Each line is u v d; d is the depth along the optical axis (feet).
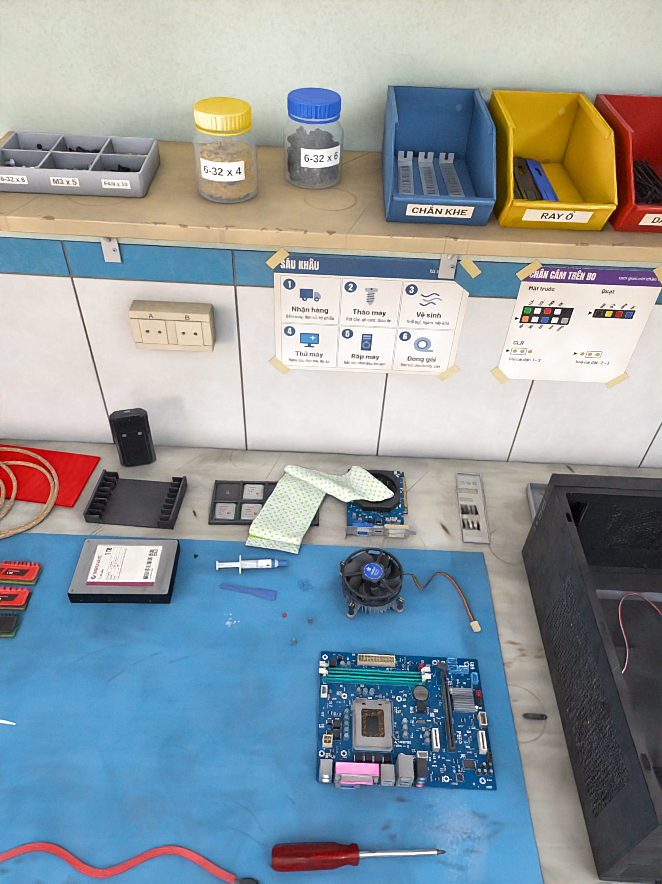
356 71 2.665
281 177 2.630
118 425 3.720
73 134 2.863
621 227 2.371
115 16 2.562
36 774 2.711
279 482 3.882
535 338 3.514
